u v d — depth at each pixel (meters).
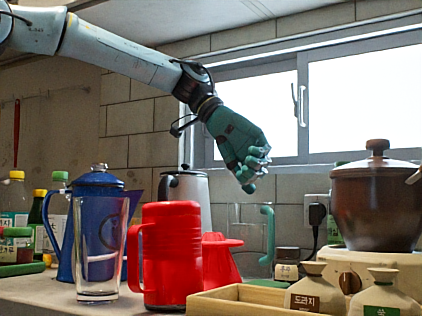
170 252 0.627
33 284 0.828
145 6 1.108
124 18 1.180
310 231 1.064
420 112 1.016
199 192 1.074
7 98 1.788
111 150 1.448
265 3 1.080
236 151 0.993
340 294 0.545
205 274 0.776
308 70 1.169
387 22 1.036
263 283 0.768
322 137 1.136
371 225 0.696
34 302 0.679
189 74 0.990
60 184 1.568
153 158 1.348
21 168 1.698
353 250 0.736
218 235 0.813
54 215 1.019
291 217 1.093
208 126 0.987
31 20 0.841
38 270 0.963
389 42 1.058
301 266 1.057
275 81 1.267
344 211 0.722
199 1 1.076
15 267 0.916
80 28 0.884
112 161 1.441
